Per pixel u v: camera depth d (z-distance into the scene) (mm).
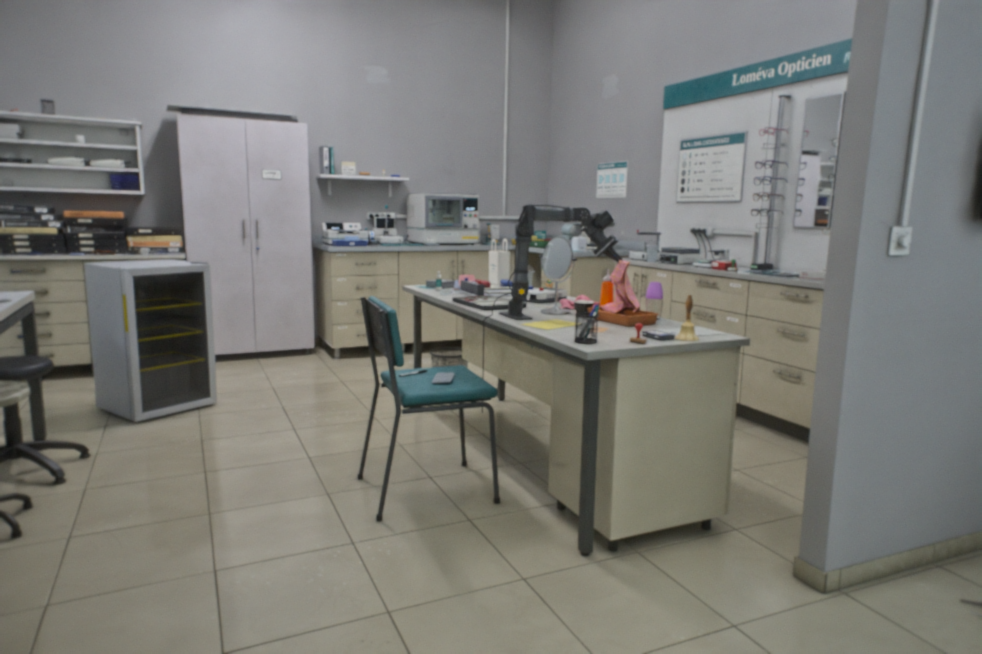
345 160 5764
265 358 5367
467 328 3999
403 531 2531
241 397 4268
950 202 2140
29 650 1864
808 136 3842
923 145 2047
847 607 2111
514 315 2827
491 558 2347
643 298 4698
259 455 3282
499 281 4065
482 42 6105
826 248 3788
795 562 2268
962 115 2095
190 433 3588
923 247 2124
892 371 2159
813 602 2135
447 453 3339
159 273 3729
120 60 4994
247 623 1974
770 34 4102
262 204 5157
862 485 2188
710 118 4539
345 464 3179
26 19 4741
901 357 2166
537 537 2501
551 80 6448
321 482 2974
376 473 3076
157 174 5201
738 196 4338
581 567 2298
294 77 5495
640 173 5291
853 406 2110
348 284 5262
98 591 2136
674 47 4869
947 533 2418
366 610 2038
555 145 6445
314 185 5691
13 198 4863
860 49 1970
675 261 4468
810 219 3856
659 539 2505
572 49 6088
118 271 3618
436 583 2187
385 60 5773
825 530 2164
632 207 5406
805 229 3905
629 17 5321
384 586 2166
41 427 3413
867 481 2195
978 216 2208
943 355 2252
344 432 3630
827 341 2113
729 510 2762
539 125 6471
